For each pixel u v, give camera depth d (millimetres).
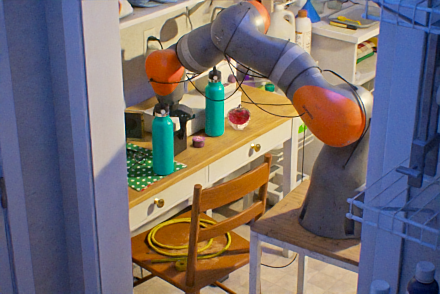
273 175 4142
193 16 3732
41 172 2351
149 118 3273
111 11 2193
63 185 2419
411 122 1614
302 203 2680
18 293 2396
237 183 2803
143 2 3020
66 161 2370
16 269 2362
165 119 2910
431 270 1547
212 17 3645
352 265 2488
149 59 2858
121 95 2311
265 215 2703
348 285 3688
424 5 1515
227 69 3390
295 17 3946
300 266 3045
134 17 2963
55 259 2492
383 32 1648
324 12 4051
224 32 2539
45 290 2495
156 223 3936
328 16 3922
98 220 2379
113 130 2325
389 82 1678
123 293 2561
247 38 2529
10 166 2240
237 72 4111
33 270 2433
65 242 2506
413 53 1561
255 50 2531
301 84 2483
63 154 2368
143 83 3594
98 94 2240
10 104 2182
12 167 2246
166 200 3037
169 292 3639
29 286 2420
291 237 2587
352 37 3744
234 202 4332
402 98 1608
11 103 2184
